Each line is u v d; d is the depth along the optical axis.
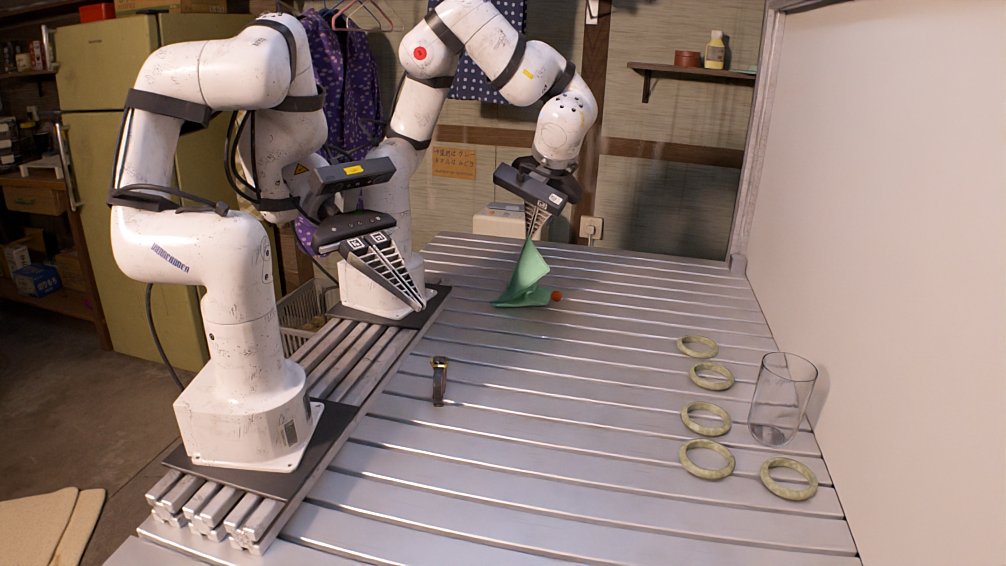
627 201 2.069
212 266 0.522
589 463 0.700
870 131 0.669
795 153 1.000
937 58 0.499
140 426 1.839
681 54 1.724
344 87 1.856
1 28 2.480
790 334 0.927
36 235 2.676
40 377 2.047
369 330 0.917
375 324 0.937
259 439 0.585
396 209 0.914
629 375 0.893
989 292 0.399
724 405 0.821
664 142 1.951
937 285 0.484
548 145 0.865
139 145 0.533
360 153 1.972
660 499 0.642
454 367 0.898
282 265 2.574
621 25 1.835
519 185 0.883
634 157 1.998
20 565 1.218
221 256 0.520
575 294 1.175
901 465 0.504
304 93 0.675
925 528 0.438
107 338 2.257
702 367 0.913
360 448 0.708
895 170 0.593
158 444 1.763
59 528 1.341
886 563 0.492
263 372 0.586
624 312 1.104
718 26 1.759
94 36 1.632
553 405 0.813
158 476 1.625
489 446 0.724
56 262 2.552
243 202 1.767
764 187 1.216
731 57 1.787
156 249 0.514
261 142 0.681
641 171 2.013
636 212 2.076
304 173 0.772
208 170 1.979
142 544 0.531
